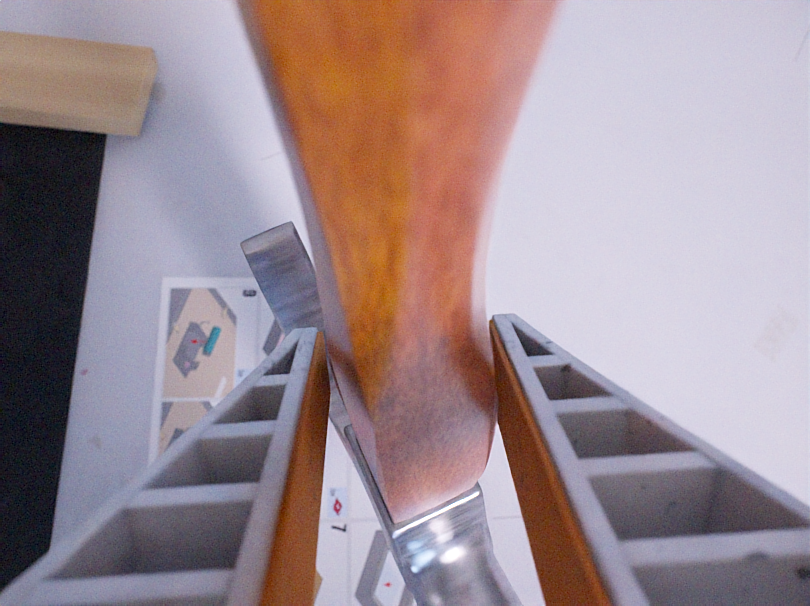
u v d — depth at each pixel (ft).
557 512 0.229
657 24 1.202
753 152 1.143
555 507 0.231
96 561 0.225
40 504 0.886
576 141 1.121
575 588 0.210
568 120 1.131
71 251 0.984
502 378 0.332
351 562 0.909
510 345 0.337
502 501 0.949
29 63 1.019
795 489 0.988
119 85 1.016
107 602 0.194
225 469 0.283
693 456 0.240
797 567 0.196
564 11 1.193
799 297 1.075
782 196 1.124
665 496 0.239
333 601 0.894
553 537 0.238
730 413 1.012
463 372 0.282
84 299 0.981
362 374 0.264
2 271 0.967
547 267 1.054
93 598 0.196
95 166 1.024
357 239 0.178
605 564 0.193
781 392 1.028
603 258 1.066
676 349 1.034
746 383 1.027
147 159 1.050
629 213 1.092
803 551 0.194
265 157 1.067
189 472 0.271
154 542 0.242
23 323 0.949
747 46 1.204
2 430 0.907
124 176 1.039
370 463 0.431
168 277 0.998
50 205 1.001
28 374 0.930
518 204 1.080
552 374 0.318
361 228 0.171
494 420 0.346
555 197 1.089
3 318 0.949
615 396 0.283
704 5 1.222
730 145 1.144
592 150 1.119
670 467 0.235
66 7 1.114
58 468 0.904
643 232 1.085
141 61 1.038
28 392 0.924
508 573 0.923
